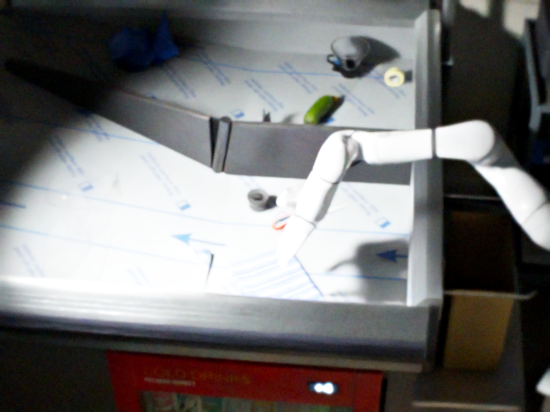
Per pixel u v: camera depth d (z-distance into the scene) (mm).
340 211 2786
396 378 2469
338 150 2337
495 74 3421
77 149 2877
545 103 2944
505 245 2731
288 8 3197
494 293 2501
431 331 2285
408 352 2309
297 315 2311
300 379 2436
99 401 2679
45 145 2869
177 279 2609
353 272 2630
